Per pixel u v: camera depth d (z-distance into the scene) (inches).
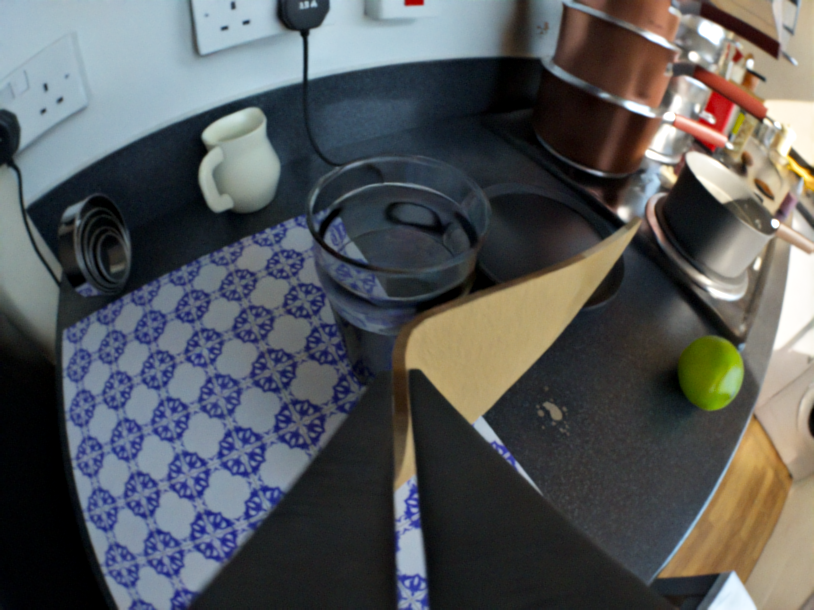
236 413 9.42
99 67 8.27
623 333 11.89
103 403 8.81
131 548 6.17
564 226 14.33
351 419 2.93
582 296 7.00
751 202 13.17
